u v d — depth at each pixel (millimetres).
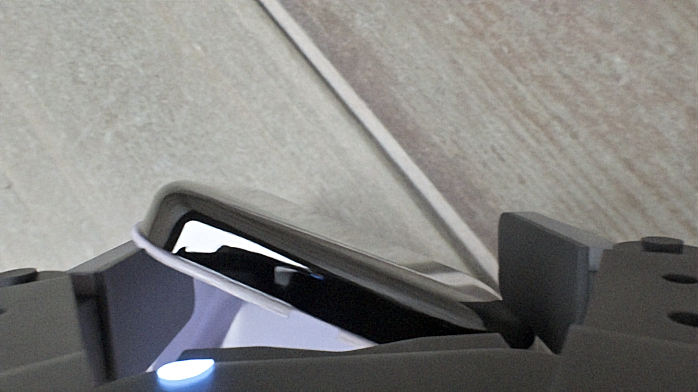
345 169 174
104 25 189
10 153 176
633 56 185
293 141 177
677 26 188
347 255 84
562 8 190
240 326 161
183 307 100
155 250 82
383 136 177
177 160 175
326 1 191
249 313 162
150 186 173
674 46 186
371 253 91
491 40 186
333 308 80
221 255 82
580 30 187
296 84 182
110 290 70
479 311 81
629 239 168
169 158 176
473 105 180
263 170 174
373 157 175
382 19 189
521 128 178
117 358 71
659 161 175
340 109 180
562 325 76
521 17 189
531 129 178
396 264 90
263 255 81
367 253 90
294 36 187
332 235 95
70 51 186
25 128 179
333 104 180
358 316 79
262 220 85
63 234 169
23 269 62
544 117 179
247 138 177
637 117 179
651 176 173
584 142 176
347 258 83
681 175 173
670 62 184
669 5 190
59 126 179
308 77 183
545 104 180
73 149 177
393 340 79
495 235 168
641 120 178
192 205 84
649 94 181
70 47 187
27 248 168
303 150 176
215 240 82
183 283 100
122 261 74
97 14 190
